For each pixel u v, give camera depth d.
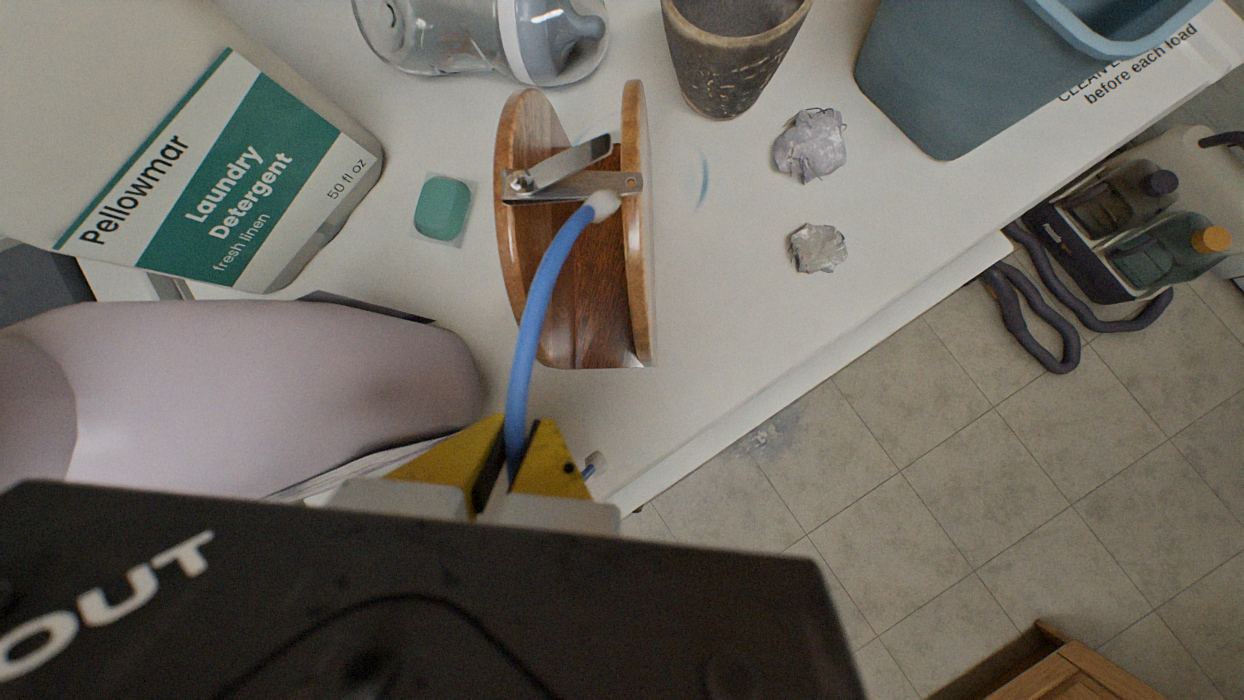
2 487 0.109
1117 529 1.090
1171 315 1.128
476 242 0.316
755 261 0.298
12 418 0.110
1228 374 1.104
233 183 0.244
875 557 1.128
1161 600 1.067
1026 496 1.114
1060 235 1.102
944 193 0.293
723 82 0.253
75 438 0.120
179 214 0.233
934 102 0.260
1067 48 0.186
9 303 0.333
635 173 0.176
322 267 0.324
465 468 0.088
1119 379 1.123
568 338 0.274
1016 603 1.092
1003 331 1.157
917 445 1.146
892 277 0.290
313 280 0.323
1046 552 1.098
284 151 0.254
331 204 0.302
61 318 0.132
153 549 0.051
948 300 1.176
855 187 0.298
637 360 0.285
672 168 0.310
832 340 0.291
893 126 0.300
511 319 0.308
